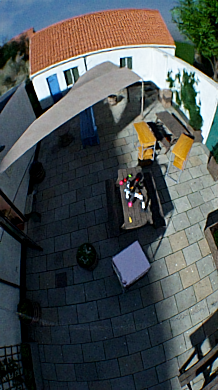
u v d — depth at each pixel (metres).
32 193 4.929
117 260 2.751
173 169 4.991
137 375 2.278
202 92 4.513
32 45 6.613
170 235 3.877
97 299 3.329
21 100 5.038
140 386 2.117
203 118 4.965
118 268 2.673
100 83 4.642
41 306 3.304
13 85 7.386
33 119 6.289
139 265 2.646
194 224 3.904
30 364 2.199
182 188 4.559
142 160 5.018
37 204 5.018
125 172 4.196
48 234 4.376
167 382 2.046
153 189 4.146
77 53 6.785
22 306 2.790
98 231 4.239
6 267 3.009
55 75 7.385
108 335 2.864
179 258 3.526
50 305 3.316
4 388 1.311
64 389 2.158
